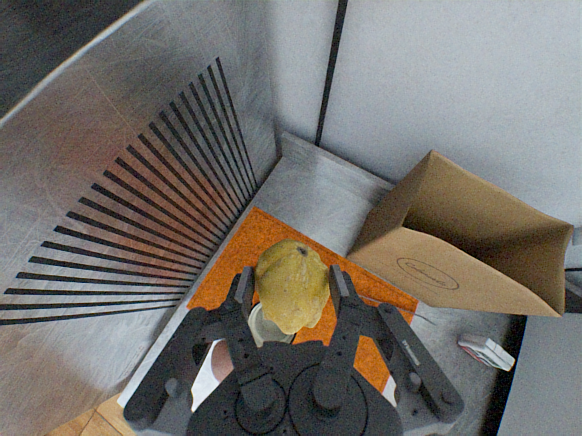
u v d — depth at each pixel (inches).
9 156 4.94
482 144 12.63
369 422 2.94
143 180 9.32
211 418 3.01
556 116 9.31
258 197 21.42
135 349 15.63
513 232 12.67
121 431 41.99
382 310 4.84
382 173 19.95
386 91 13.25
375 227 16.13
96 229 8.35
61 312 8.48
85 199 7.38
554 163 11.03
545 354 14.38
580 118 8.77
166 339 17.24
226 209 18.28
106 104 6.53
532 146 11.05
